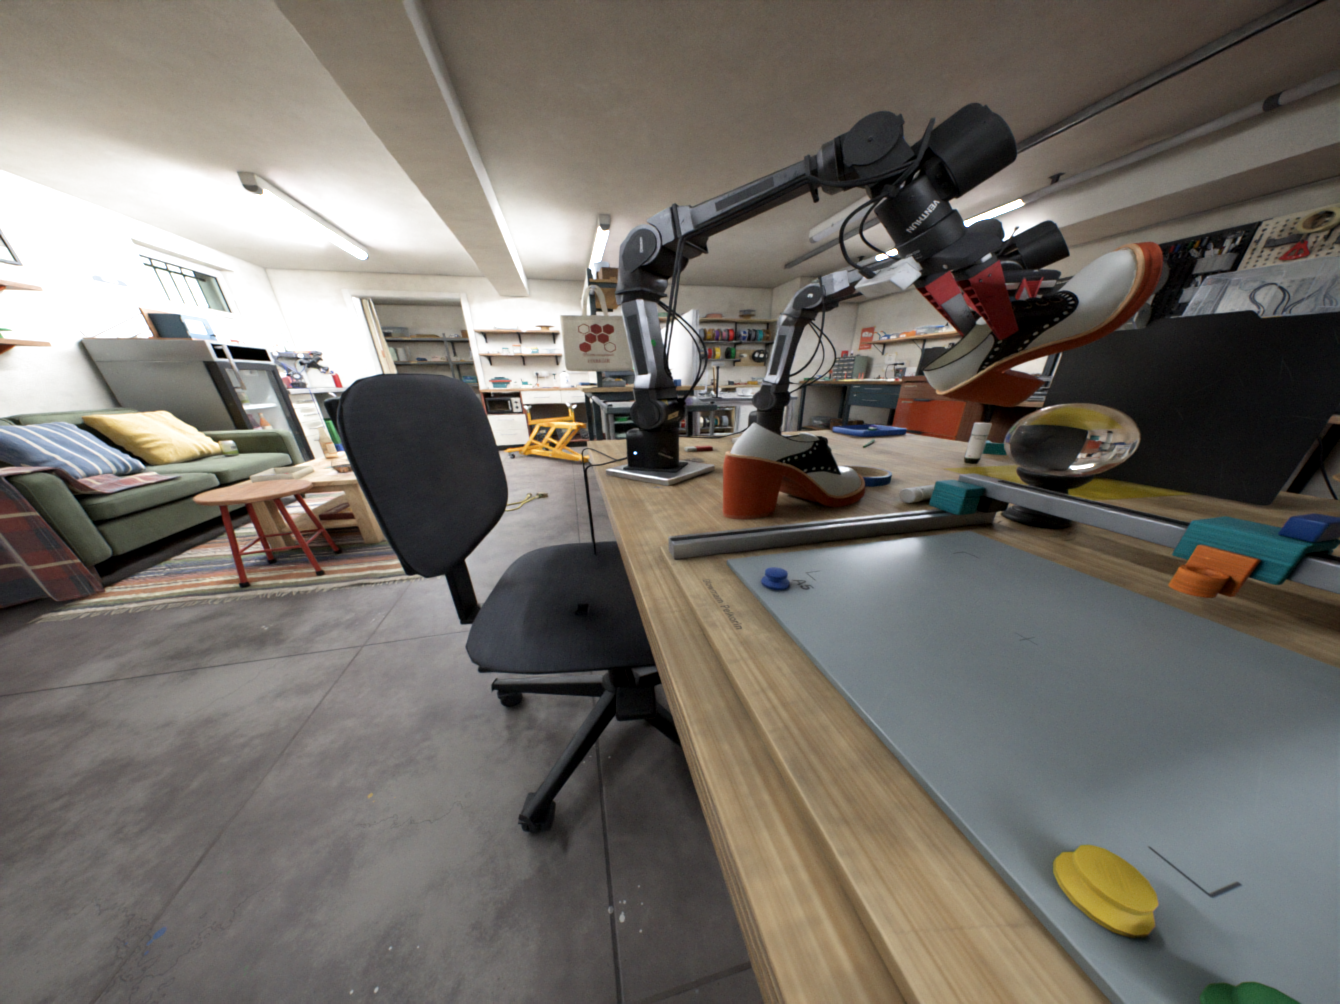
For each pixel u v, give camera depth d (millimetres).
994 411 2882
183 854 664
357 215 2627
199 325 2437
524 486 2946
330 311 4033
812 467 477
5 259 1981
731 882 148
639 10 1193
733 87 1514
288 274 3844
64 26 1221
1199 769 152
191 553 1838
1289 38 1324
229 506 2092
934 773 152
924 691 192
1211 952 104
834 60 1391
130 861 655
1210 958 103
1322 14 1236
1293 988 98
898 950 109
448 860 651
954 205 2593
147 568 1694
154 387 2400
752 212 491
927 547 352
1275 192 1914
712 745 182
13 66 1370
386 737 878
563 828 695
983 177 381
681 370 3137
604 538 1962
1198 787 146
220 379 2456
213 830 699
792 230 2998
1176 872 121
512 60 1372
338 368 4243
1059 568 311
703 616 264
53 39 1266
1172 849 127
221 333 3213
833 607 263
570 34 1272
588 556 870
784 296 4703
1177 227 2225
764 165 2074
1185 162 1857
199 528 2172
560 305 4478
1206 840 129
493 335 4448
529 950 547
